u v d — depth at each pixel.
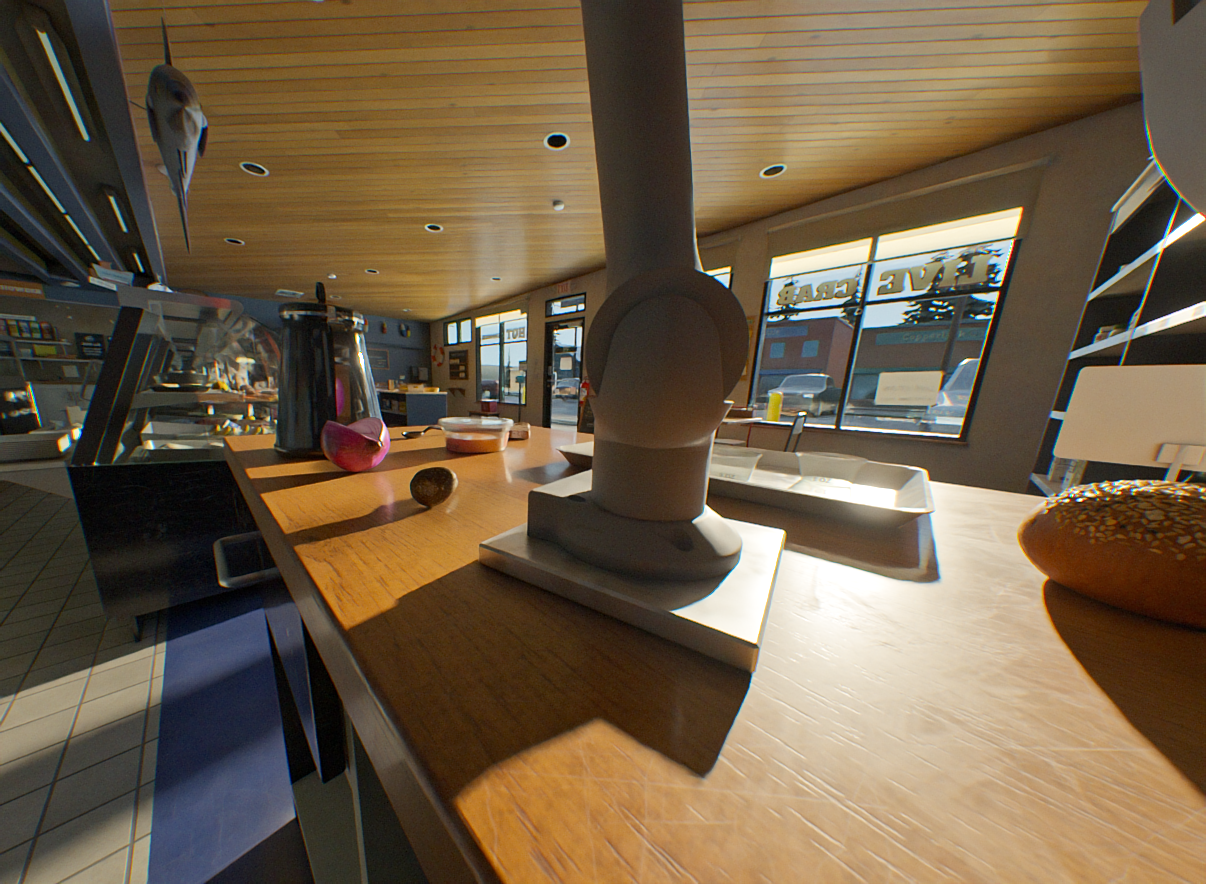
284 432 0.495
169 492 1.415
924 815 0.092
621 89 0.166
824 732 0.113
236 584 0.392
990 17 1.931
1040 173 2.778
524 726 0.113
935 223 3.186
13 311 5.523
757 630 0.140
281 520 0.274
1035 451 2.967
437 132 2.761
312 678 0.252
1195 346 1.182
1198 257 1.160
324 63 2.191
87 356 6.003
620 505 0.196
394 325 9.215
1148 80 0.152
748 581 0.176
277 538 0.258
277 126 2.697
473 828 0.087
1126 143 2.526
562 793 0.094
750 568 0.189
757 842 0.085
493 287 6.632
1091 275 2.686
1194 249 1.163
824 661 0.143
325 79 2.300
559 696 0.124
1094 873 0.081
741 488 0.341
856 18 1.935
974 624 0.169
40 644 1.406
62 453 1.279
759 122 2.666
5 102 1.863
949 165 3.098
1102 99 2.464
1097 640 0.160
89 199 3.622
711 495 0.368
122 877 0.758
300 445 0.490
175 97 1.558
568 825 0.088
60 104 2.251
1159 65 0.149
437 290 6.812
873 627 0.165
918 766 0.104
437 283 6.396
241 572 1.614
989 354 3.069
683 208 0.173
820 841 0.086
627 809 0.091
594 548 0.186
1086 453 0.307
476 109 2.541
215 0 1.843
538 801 0.092
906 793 0.096
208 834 0.834
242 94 2.413
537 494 0.216
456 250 4.968
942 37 2.038
